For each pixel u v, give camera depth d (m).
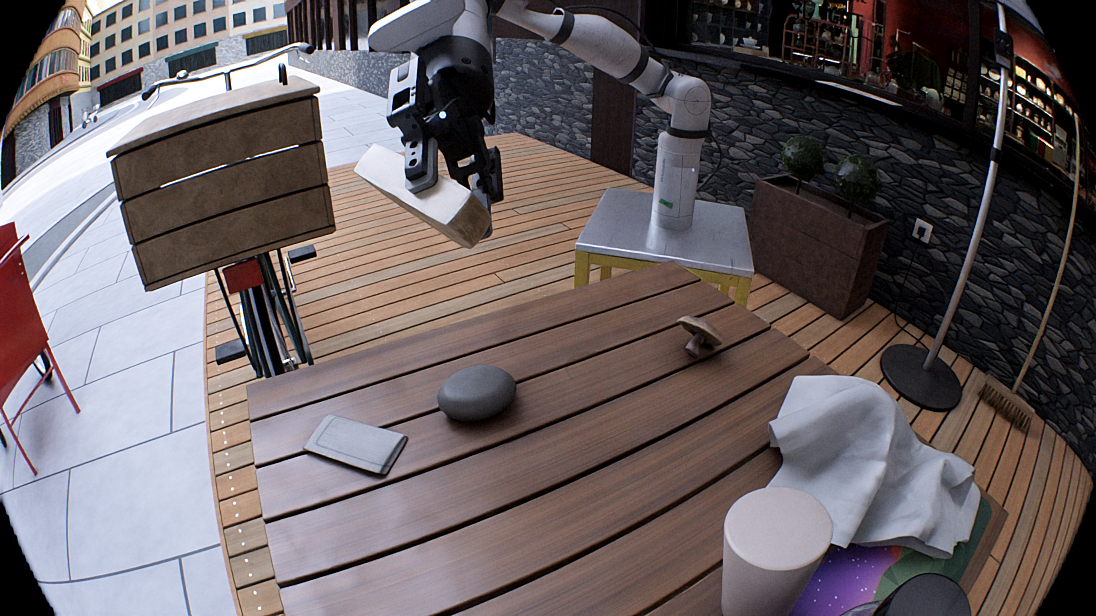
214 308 1.934
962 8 3.914
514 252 2.342
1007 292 1.400
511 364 0.524
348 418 0.451
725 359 0.531
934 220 1.652
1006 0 0.702
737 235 1.064
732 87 2.362
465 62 0.374
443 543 0.346
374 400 0.474
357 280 2.127
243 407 1.442
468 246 0.346
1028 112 3.575
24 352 1.143
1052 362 1.214
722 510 0.369
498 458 0.419
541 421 0.457
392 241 2.450
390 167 0.357
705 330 0.504
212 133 0.541
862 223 1.806
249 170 0.598
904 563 0.297
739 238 1.051
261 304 0.793
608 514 0.371
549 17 0.785
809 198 2.006
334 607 0.291
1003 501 1.022
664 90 0.938
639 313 0.605
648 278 0.677
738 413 0.462
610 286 0.658
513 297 2.015
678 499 0.382
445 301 1.999
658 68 0.931
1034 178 1.119
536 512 0.373
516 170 3.389
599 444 0.433
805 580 0.219
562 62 3.494
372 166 0.370
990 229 1.414
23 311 1.134
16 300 1.080
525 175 3.294
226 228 0.614
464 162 3.563
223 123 0.544
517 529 0.359
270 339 0.781
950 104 4.860
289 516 0.358
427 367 0.522
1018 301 1.355
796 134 2.141
